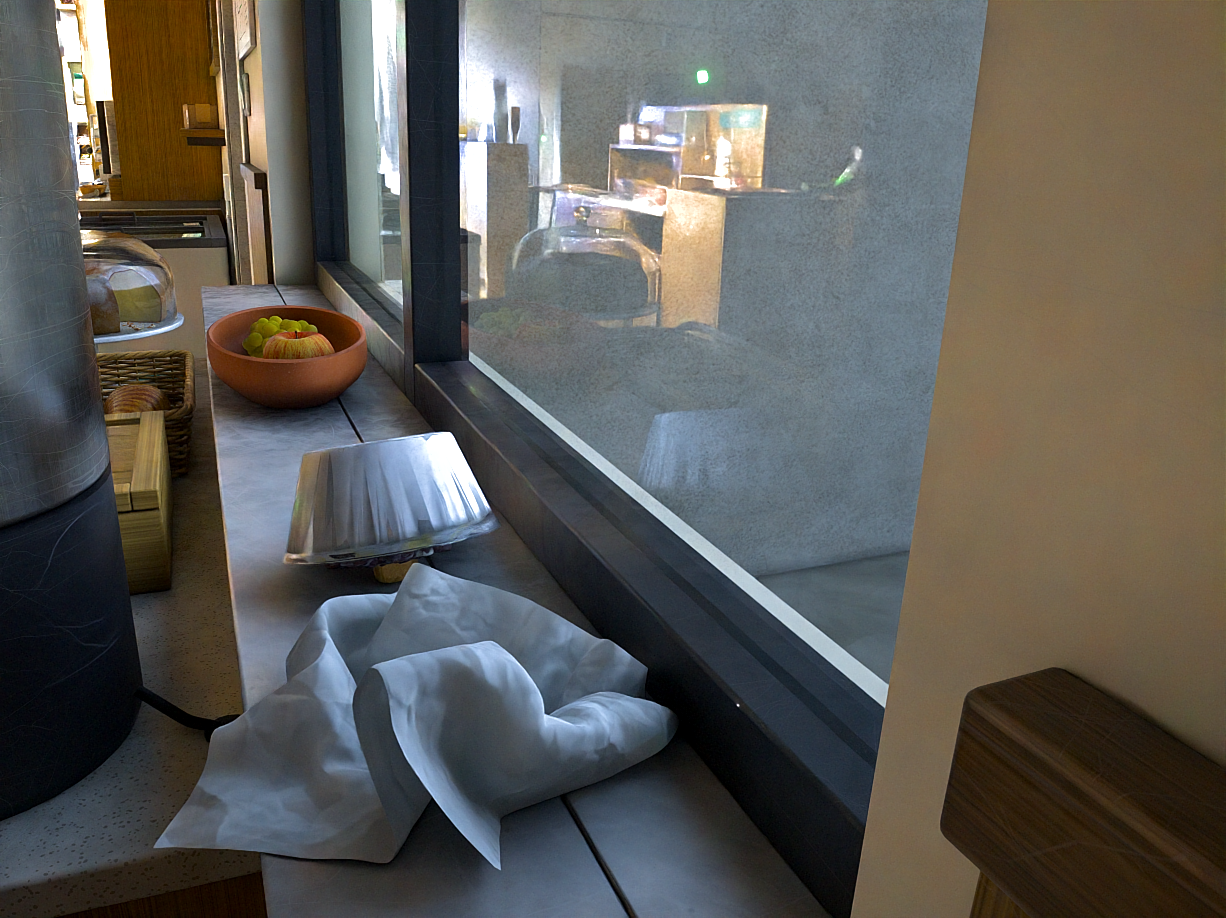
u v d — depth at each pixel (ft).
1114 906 0.413
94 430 1.816
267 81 5.298
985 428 0.562
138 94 12.365
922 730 0.640
